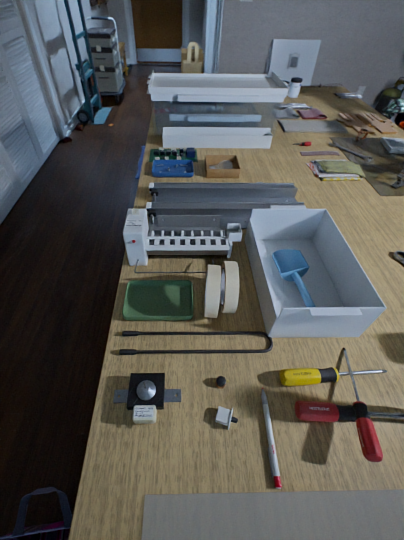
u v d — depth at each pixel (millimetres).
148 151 1126
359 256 727
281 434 446
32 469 1059
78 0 2936
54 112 2849
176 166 1027
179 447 432
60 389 1259
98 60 3475
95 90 3564
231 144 1145
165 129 1145
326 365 525
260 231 738
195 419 459
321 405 451
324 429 452
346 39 2740
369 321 520
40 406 1210
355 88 3057
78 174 2558
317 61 2870
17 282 1679
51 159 2750
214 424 455
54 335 1442
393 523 376
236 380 504
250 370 517
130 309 602
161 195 893
